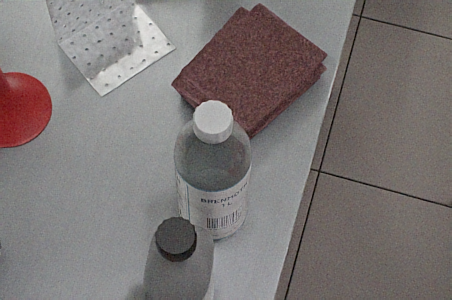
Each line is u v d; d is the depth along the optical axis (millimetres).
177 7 1222
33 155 1124
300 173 1118
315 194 2080
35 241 1075
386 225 2049
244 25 1166
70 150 1128
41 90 1154
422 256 2018
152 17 1215
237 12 1181
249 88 1125
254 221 1089
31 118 1126
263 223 1088
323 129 2153
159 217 1090
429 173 2106
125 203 1098
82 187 1106
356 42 2260
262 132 1142
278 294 1977
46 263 1064
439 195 2082
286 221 1090
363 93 2197
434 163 2118
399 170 2109
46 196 1101
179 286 867
